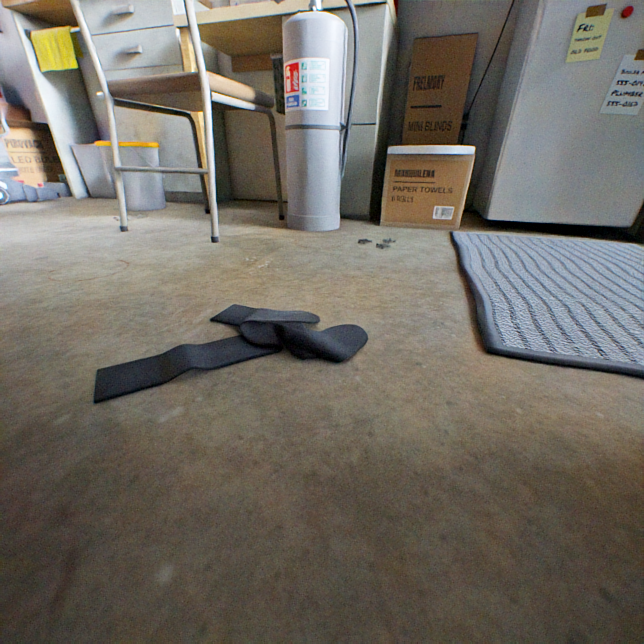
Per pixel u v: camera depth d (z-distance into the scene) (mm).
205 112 858
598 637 175
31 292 607
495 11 1245
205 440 294
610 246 965
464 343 454
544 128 1009
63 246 918
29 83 2031
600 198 1046
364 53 1100
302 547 214
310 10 925
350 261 813
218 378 376
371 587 194
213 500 242
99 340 451
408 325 502
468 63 1239
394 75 1422
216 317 511
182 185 1688
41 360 406
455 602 188
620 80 909
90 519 229
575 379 382
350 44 1100
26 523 226
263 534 221
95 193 1982
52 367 392
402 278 701
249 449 285
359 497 246
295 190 1106
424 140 1400
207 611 183
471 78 1358
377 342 454
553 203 1091
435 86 1303
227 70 1639
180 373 370
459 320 520
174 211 1534
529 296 600
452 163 1086
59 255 834
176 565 203
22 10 1555
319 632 175
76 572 199
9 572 199
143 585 194
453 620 181
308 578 198
